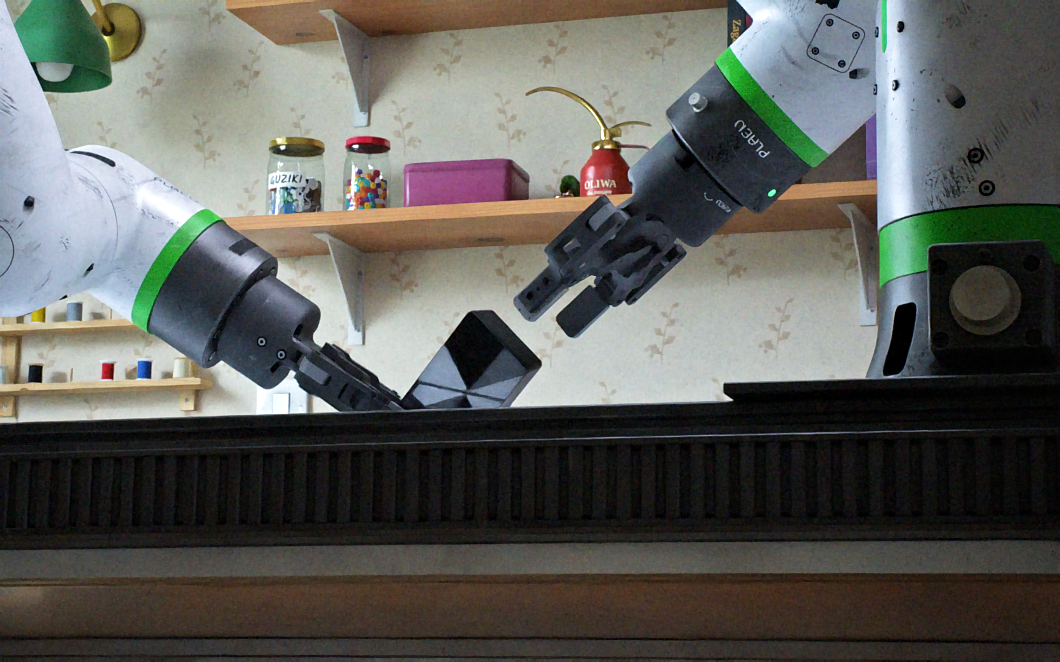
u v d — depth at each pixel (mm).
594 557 1368
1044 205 1371
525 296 1912
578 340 3736
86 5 4126
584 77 3810
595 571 1367
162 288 2002
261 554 1435
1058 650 2452
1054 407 1304
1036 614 2143
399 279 3850
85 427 1490
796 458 1301
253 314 1999
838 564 1324
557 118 3813
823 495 1292
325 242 3810
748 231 3667
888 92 1432
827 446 1296
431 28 3888
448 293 3819
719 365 3657
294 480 1393
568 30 3833
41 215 1901
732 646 2558
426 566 1400
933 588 1943
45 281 1904
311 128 3948
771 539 1339
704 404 1366
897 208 1411
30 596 2253
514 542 1386
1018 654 2464
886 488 1285
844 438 1293
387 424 1426
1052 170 1371
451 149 3862
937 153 1392
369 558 1412
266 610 2354
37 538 1457
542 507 1345
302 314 2003
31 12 3871
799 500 1296
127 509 1424
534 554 1380
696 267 3696
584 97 3804
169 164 4020
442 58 3895
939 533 1320
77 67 3980
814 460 1300
